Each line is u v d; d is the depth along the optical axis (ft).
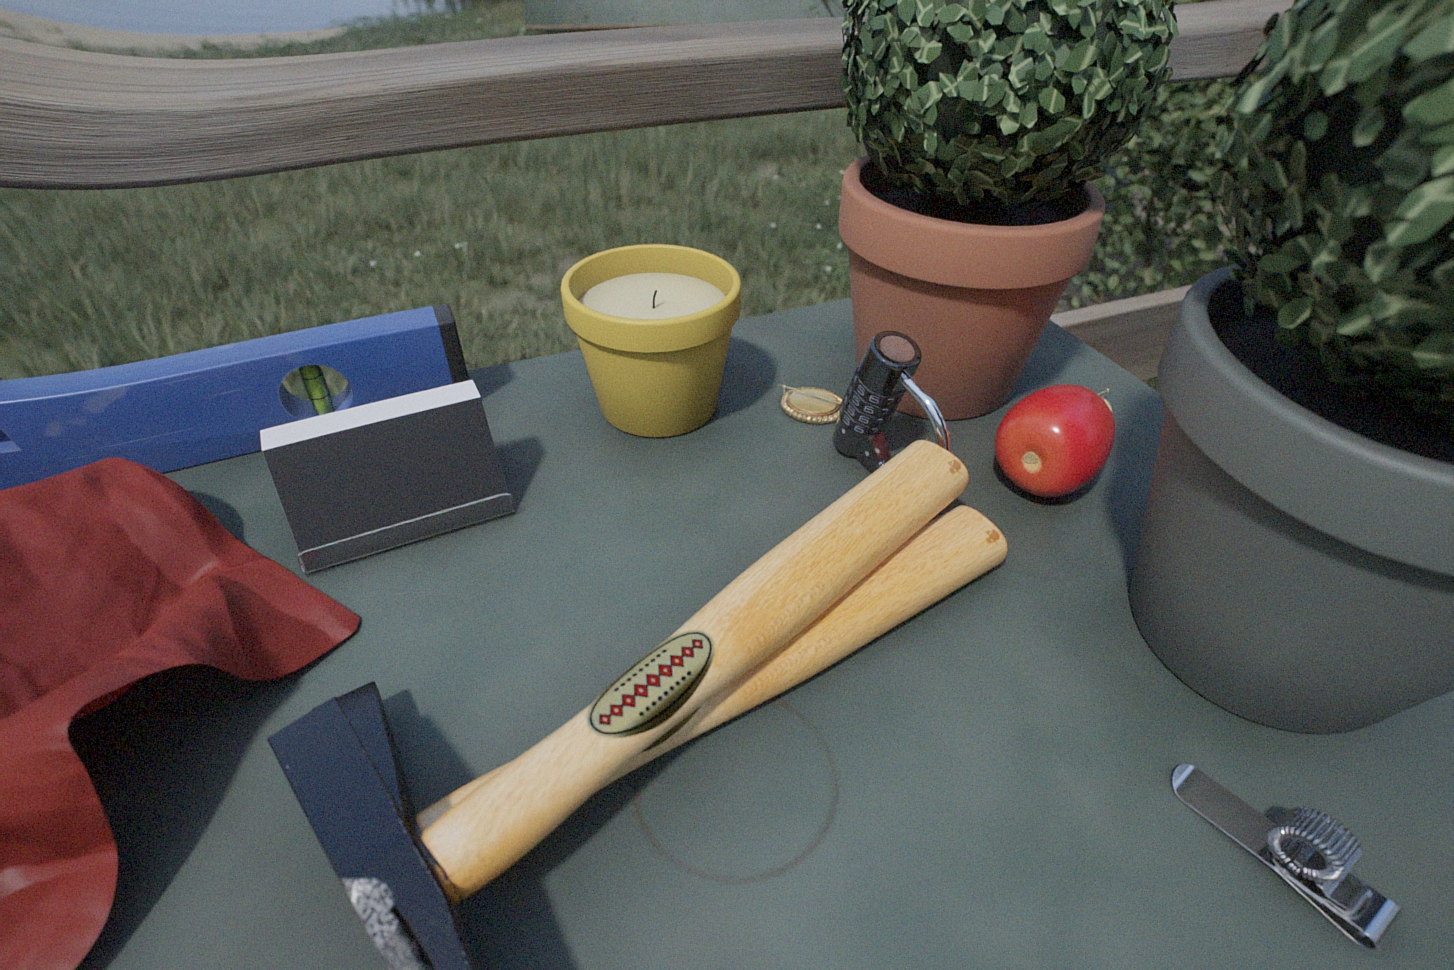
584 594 1.070
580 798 0.728
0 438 1.168
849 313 1.721
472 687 0.951
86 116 1.033
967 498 1.240
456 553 1.128
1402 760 0.889
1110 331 2.346
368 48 24.644
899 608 0.988
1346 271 0.596
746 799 0.845
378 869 0.635
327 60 1.266
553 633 1.017
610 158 14.994
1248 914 0.753
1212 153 7.698
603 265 1.355
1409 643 0.741
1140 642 1.020
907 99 1.038
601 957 0.720
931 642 1.015
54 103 1.021
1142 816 0.832
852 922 0.749
